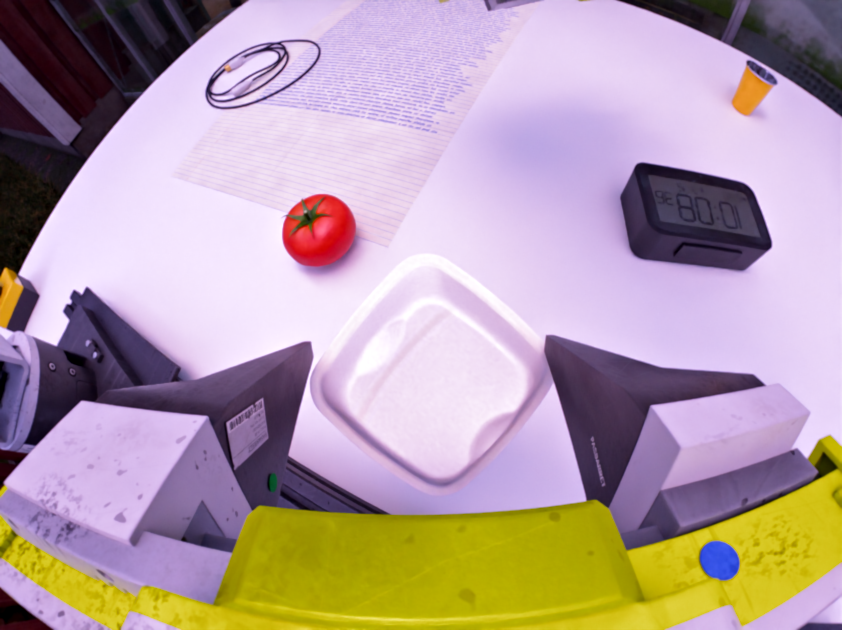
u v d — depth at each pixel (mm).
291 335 279
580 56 362
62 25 1041
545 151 312
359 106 362
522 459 229
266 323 286
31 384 163
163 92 465
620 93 333
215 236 326
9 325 310
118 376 230
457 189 307
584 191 292
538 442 231
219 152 371
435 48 389
